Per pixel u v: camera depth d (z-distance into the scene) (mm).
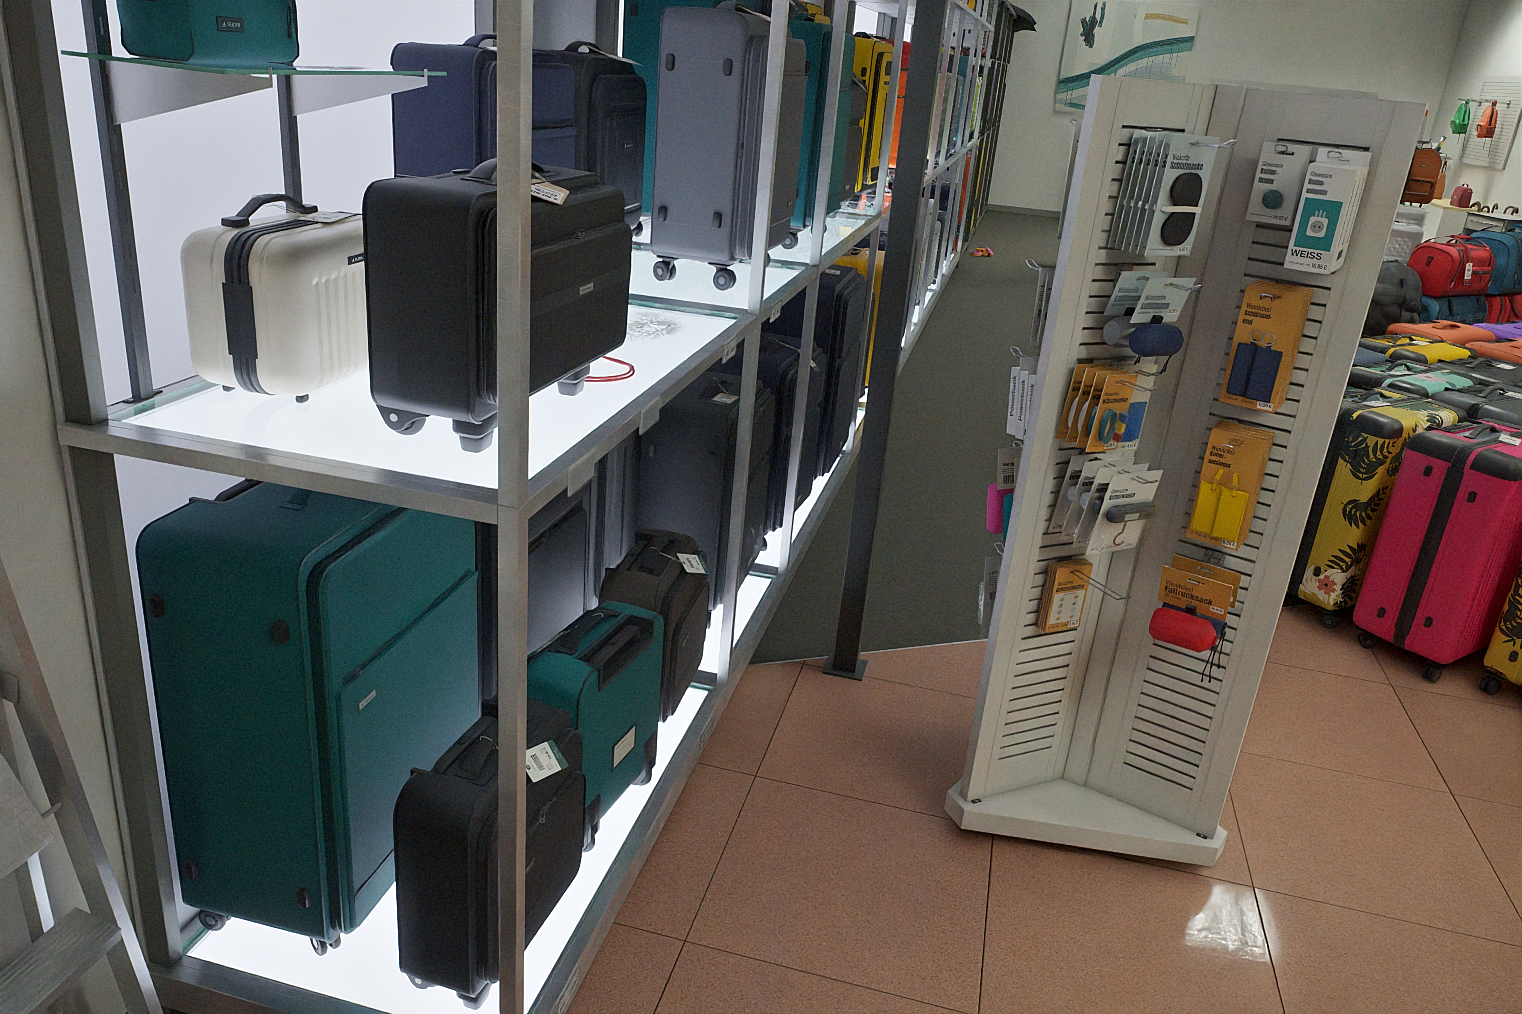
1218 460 2264
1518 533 3476
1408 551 3573
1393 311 5365
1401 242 7780
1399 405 3819
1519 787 3079
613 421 1769
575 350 1666
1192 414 2365
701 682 2941
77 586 1670
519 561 1445
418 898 1794
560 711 2001
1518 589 3421
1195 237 2262
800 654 3438
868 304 4503
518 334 1332
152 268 1682
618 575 2514
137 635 1718
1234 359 2183
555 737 1973
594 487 2936
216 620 1707
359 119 2126
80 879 1630
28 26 1374
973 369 6894
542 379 1576
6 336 1481
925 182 5927
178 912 1997
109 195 1573
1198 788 2579
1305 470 2267
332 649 1709
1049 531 2424
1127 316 2228
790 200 2978
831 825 2685
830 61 3023
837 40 3000
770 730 3040
